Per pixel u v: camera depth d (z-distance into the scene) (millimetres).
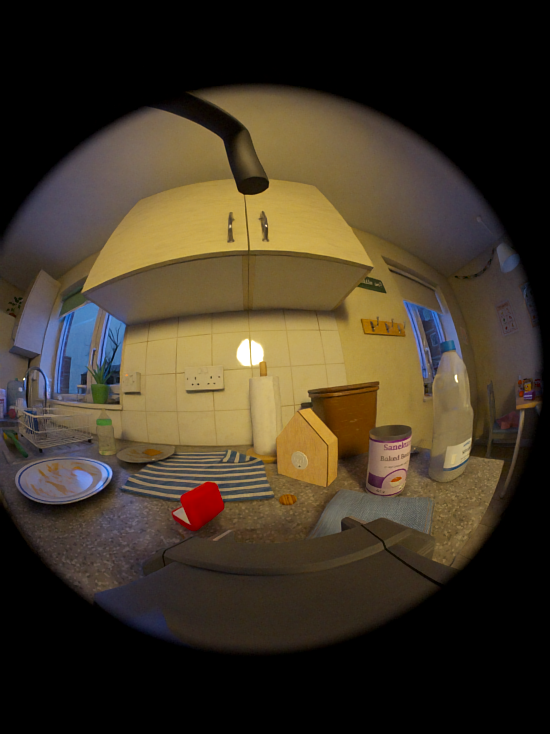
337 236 381
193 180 493
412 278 920
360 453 339
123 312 511
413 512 74
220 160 381
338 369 643
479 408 660
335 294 550
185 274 402
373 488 168
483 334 584
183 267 372
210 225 360
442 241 530
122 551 61
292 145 274
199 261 362
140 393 584
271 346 643
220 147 284
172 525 142
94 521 83
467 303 752
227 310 651
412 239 738
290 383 623
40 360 553
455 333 817
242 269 417
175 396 592
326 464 245
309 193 445
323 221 394
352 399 353
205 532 140
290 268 420
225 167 439
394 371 668
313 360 643
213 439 574
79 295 754
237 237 352
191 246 341
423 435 619
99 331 798
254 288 516
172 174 401
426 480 131
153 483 249
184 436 569
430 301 928
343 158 286
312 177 499
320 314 680
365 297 729
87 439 384
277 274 447
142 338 622
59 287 650
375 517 103
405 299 869
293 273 442
